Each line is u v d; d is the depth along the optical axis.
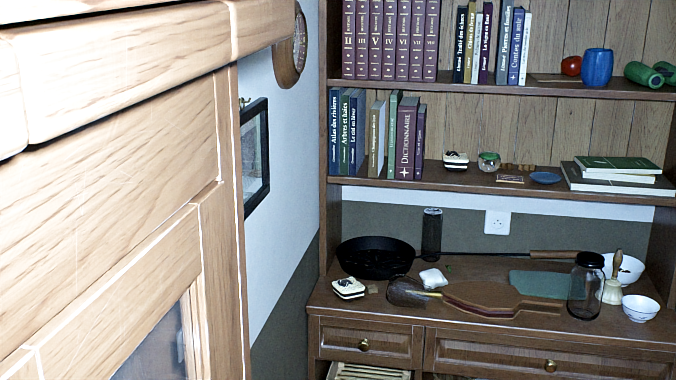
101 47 0.230
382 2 1.755
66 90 0.211
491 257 2.172
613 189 1.800
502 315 1.790
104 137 0.286
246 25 0.381
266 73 1.347
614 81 1.827
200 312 0.413
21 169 0.233
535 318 1.803
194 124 0.383
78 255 0.273
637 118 1.946
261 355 1.458
